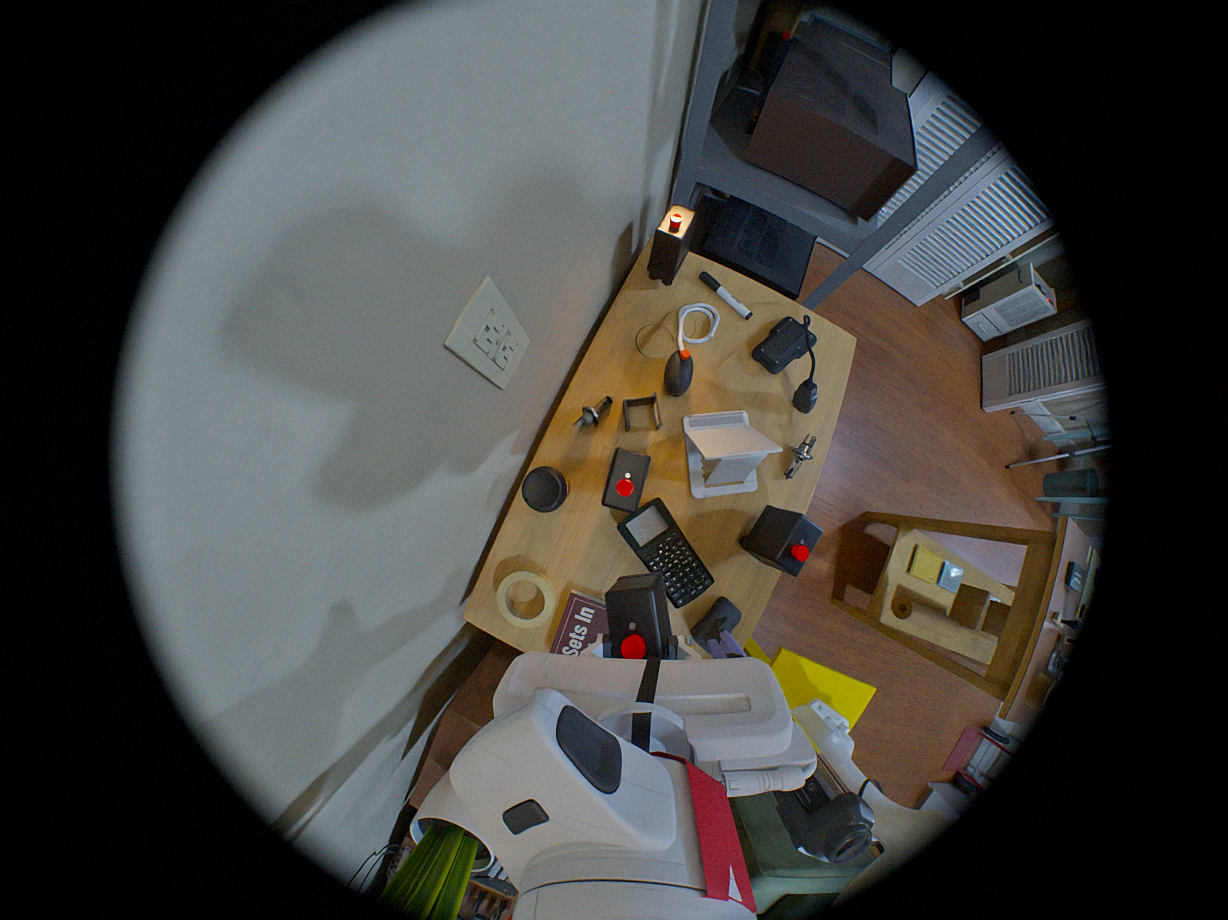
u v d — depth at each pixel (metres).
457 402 0.240
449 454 0.263
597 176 0.257
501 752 0.074
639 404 0.466
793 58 0.300
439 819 0.262
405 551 0.250
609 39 0.141
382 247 0.113
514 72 0.108
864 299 1.350
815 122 0.294
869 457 1.267
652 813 0.063
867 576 1.210
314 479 0.131
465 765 0.076
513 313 0.258
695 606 0.443
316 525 0.141
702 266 0.499
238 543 0.094
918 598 0.964
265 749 0.117
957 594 0.952
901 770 1.066
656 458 0.467
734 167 0.425
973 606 0.852
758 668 0.164
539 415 0.460
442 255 0.151
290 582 0.130
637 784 0.072
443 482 0.272
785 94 0.284
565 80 0.141
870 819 0.101
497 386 0.295
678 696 0.148
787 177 0.406
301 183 0.066
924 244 1.005
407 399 0.182
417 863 0.206
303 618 0.145
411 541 0.254
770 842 0.687
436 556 0.317
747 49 0.443
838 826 0.103
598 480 0.465
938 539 1.213
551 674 0.170
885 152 0.277
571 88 0.150
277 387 0.095
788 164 0.382
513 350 0.279
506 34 0.087
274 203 0.061
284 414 0.103
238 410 0.081
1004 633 0.463
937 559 0.955
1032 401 0.955
